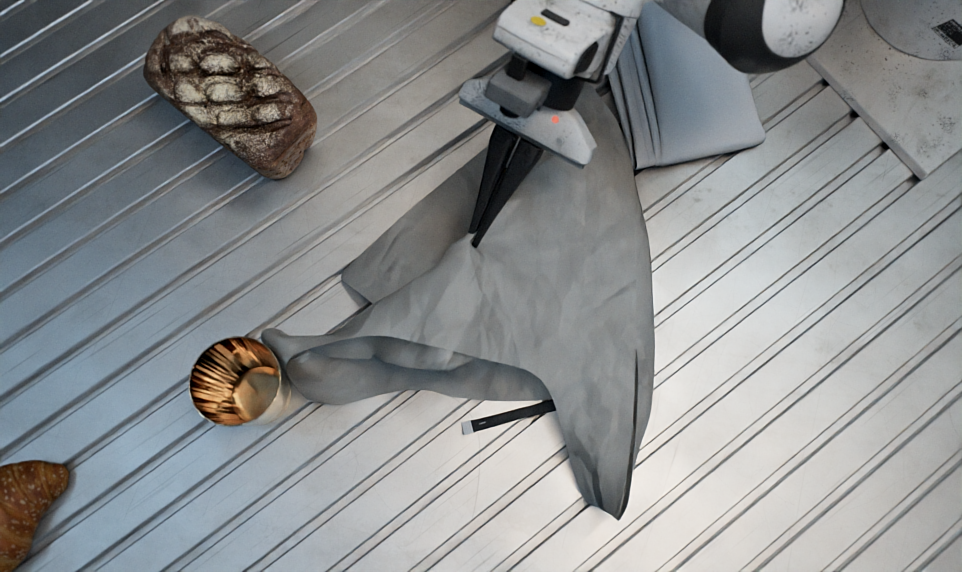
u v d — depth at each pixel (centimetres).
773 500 80.0
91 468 80.3
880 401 82.5
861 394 82.7
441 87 91.0
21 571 77.8
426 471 80.4
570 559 78.5
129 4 93.2
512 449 81.0
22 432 81.1
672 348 83.7
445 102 91.8
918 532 79.3
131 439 81.0
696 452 81.1
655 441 82.5
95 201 87.2
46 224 86.5
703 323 84.4
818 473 80.7
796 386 82.8
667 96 86.0
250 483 80.0
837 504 80.0
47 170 89.3
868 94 89.4
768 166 88.9
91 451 81.8
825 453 81.2
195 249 86.0
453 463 80.6
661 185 88.2
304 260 85.8
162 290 85.6
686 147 86.4
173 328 83.8
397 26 92.8
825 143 89.6
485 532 79.0
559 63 60.9
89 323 83.9
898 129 88.4
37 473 77.5
